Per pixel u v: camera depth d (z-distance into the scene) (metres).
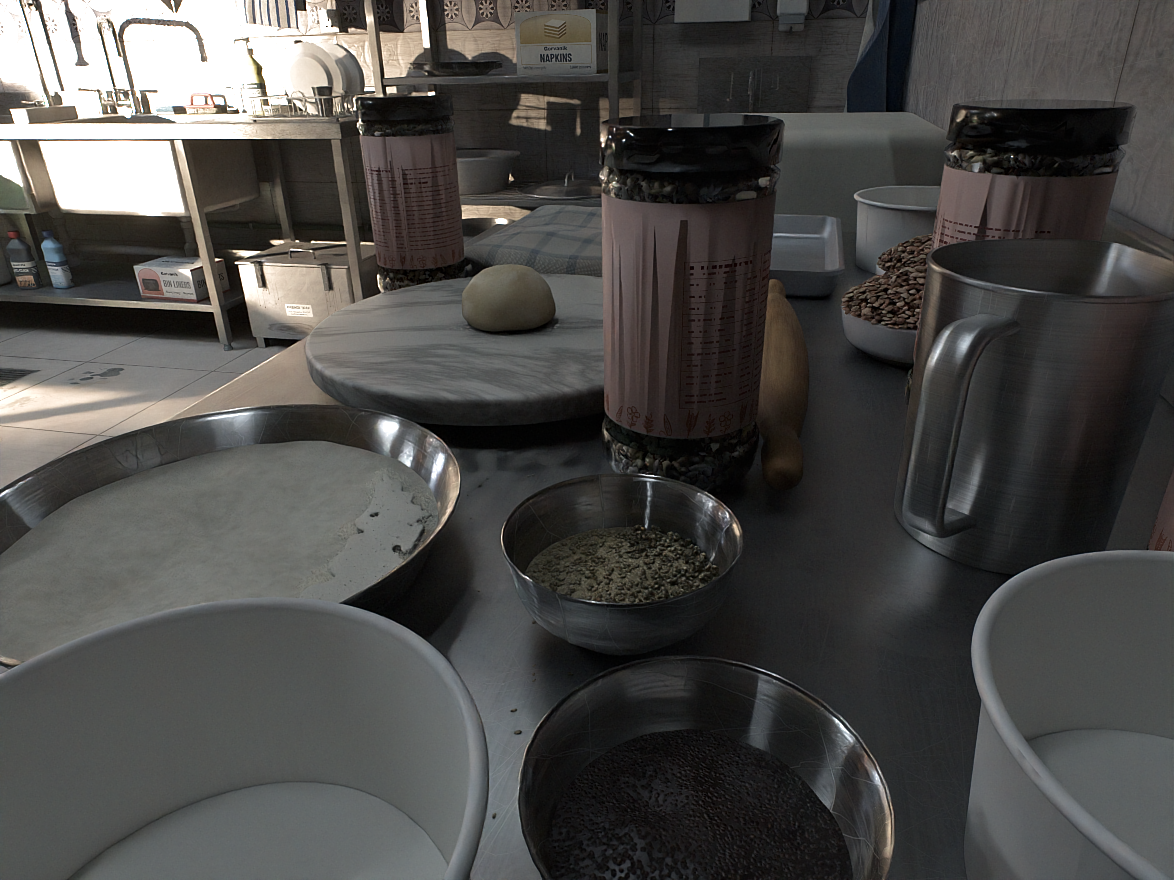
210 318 3.821
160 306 3.362
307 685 0.250
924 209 0.806
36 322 3.825
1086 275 0.397
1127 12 0.750
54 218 3.756
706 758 0.255
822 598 0.360
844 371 0.611
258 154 3.672
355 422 0.471
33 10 3.613
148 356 3.344
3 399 2.946
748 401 0.421
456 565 0.390
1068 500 0.350
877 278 0.643
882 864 0.196
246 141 3.464
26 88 3.803
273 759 0.260
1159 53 0.677
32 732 0.220
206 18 3.458
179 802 0.255
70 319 3.858
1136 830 0.241
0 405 2.894
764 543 0.401
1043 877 0.190
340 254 3.325
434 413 0.495
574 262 0.823
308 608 0.239
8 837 0.218
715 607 0.313
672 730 0.267
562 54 2.790
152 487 0.438
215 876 0.233
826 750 0.241
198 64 3.555
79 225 4.065
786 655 0.327
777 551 0.394
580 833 0.231
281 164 3.622
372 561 0.360
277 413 0.478
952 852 0.245
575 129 3.298
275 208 3.769
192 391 2.976
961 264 0.403
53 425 2.722
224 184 3.349
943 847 0.247
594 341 0.577
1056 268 0.402
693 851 0.222
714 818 0.232
